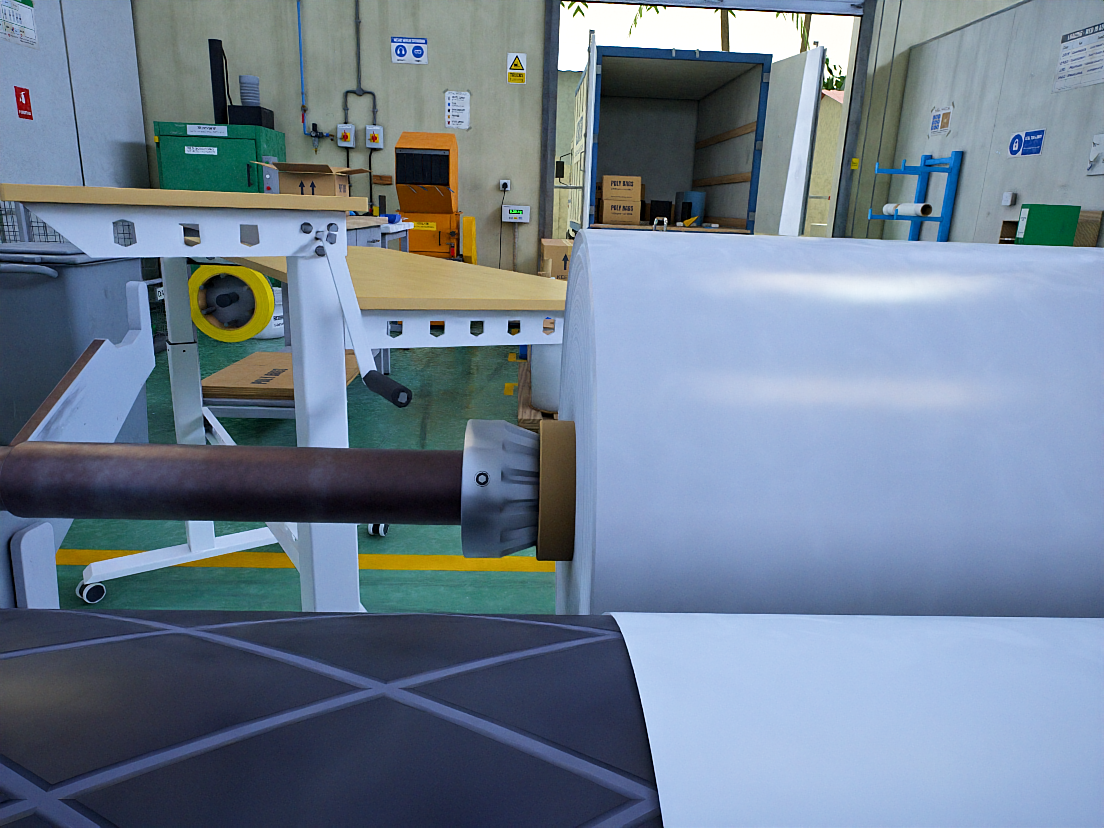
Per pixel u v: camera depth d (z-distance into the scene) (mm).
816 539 323
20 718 170
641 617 240
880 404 337
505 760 165
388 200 6393
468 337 947
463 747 168
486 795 157
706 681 192
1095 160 4131
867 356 347
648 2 5972
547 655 204
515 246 6463
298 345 840
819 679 194
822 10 6072
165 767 160
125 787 155
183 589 1880
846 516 324
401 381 4114
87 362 600
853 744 172
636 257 389
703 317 355
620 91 9608
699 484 323
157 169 6251
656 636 217
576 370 449
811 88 6505
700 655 205
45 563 535
